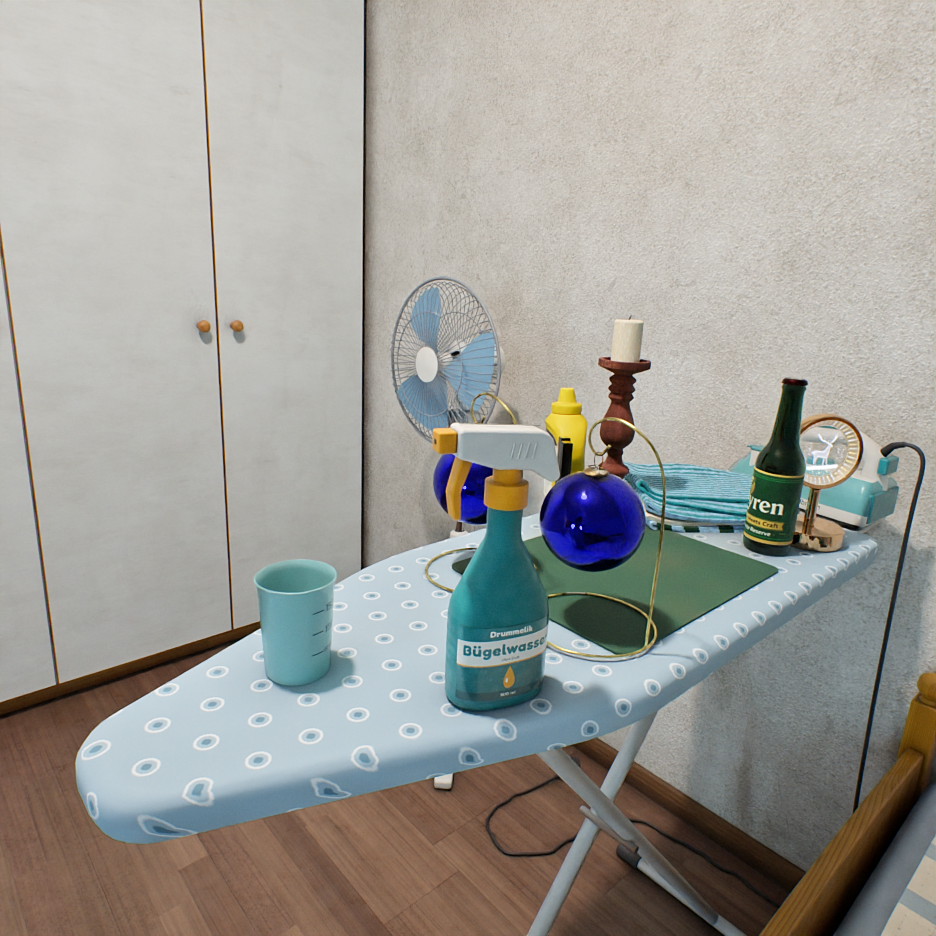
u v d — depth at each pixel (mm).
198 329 1881
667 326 1437
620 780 1006
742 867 1453
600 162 1504
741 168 1274
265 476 2123
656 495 954
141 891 1326
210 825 434
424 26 1865
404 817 1542
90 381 1727
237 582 2140
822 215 1181
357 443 2333
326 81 1969
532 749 518
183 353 1868
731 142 1281
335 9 1939
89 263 1666
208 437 1970
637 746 1019
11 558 1696
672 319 1426
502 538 497
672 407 1456
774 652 1362
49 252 1605
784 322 1255
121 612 1913
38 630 1776
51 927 1245
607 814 878
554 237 1630
